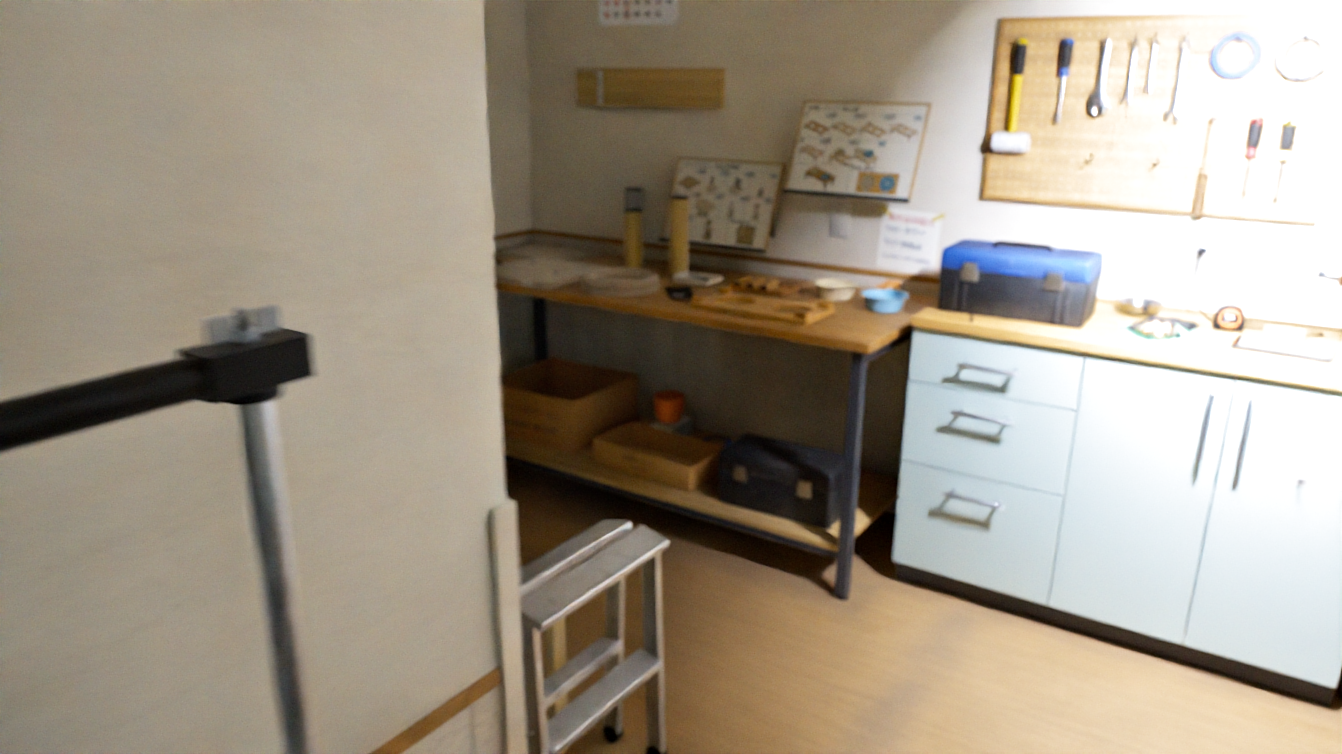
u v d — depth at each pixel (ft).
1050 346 8.107
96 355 2.074
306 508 2.608
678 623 8.921
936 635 8.757
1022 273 8.425
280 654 1.800
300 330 2.491
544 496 11.603
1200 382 7.567
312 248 2.477
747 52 10.824
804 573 9.843
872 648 8.550
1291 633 7.648
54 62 1.902
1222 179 8.473
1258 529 7.595
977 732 7.452
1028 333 8.184
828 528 9.627
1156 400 7.785
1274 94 8.100
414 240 2.753
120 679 2.251
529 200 13.144
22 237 1.912
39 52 1.877
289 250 2.422
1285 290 8.477
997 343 8.405
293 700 1.835
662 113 11.658
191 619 2.379
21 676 2.062
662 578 9.723
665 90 11.462
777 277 11.199
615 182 12.315
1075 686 8.027
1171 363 7.607
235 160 2.258
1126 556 8.236
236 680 2.520
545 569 6.037
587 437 11.676
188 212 2.187
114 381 1.452
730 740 7.345
